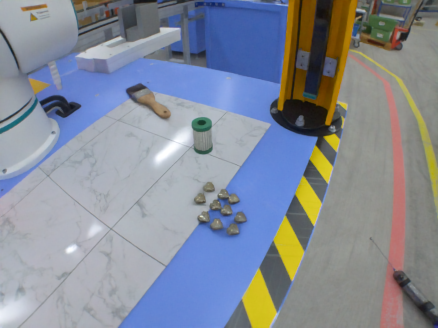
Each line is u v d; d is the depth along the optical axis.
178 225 0.366
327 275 1.052
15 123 0.420
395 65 3.374
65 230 0.351
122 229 0.359
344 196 1.414
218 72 0.788
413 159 1.637
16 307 0.251
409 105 2.317
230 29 2.013
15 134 0.427
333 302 0.943
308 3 0.448
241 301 0.279
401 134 1.890
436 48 4.606
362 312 0.883
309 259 1.129
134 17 1.023
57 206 0.388
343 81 2.674
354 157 1.675
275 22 1.775
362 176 1.530
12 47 0.362
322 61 0.480
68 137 0.548
